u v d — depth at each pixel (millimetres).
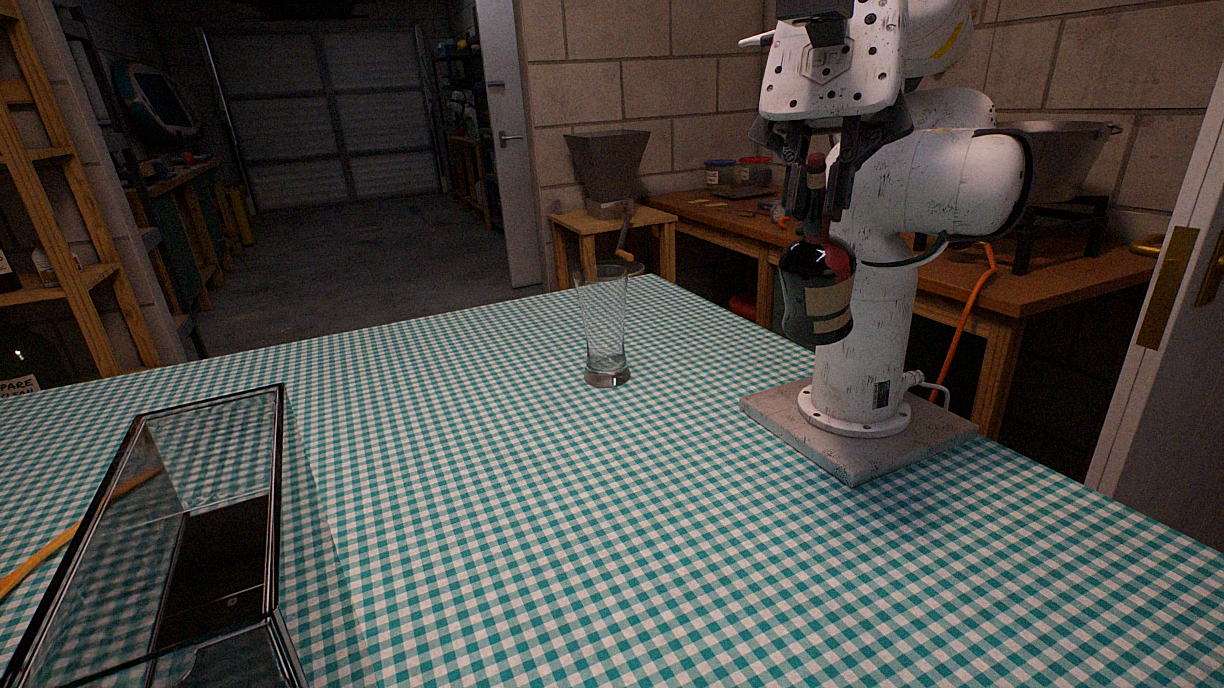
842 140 445
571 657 437
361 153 8013
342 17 4966
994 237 548
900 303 602
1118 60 1413
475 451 700
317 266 5041
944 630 440
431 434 741
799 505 579
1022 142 529
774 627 451
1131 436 817
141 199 2225
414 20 7757
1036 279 1257
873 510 566
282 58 7320
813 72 445
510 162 3811
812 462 642
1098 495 568
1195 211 704
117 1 5652
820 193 453
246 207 7038
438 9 7825
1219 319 807
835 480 611
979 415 1285
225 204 5396
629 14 2248
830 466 617
